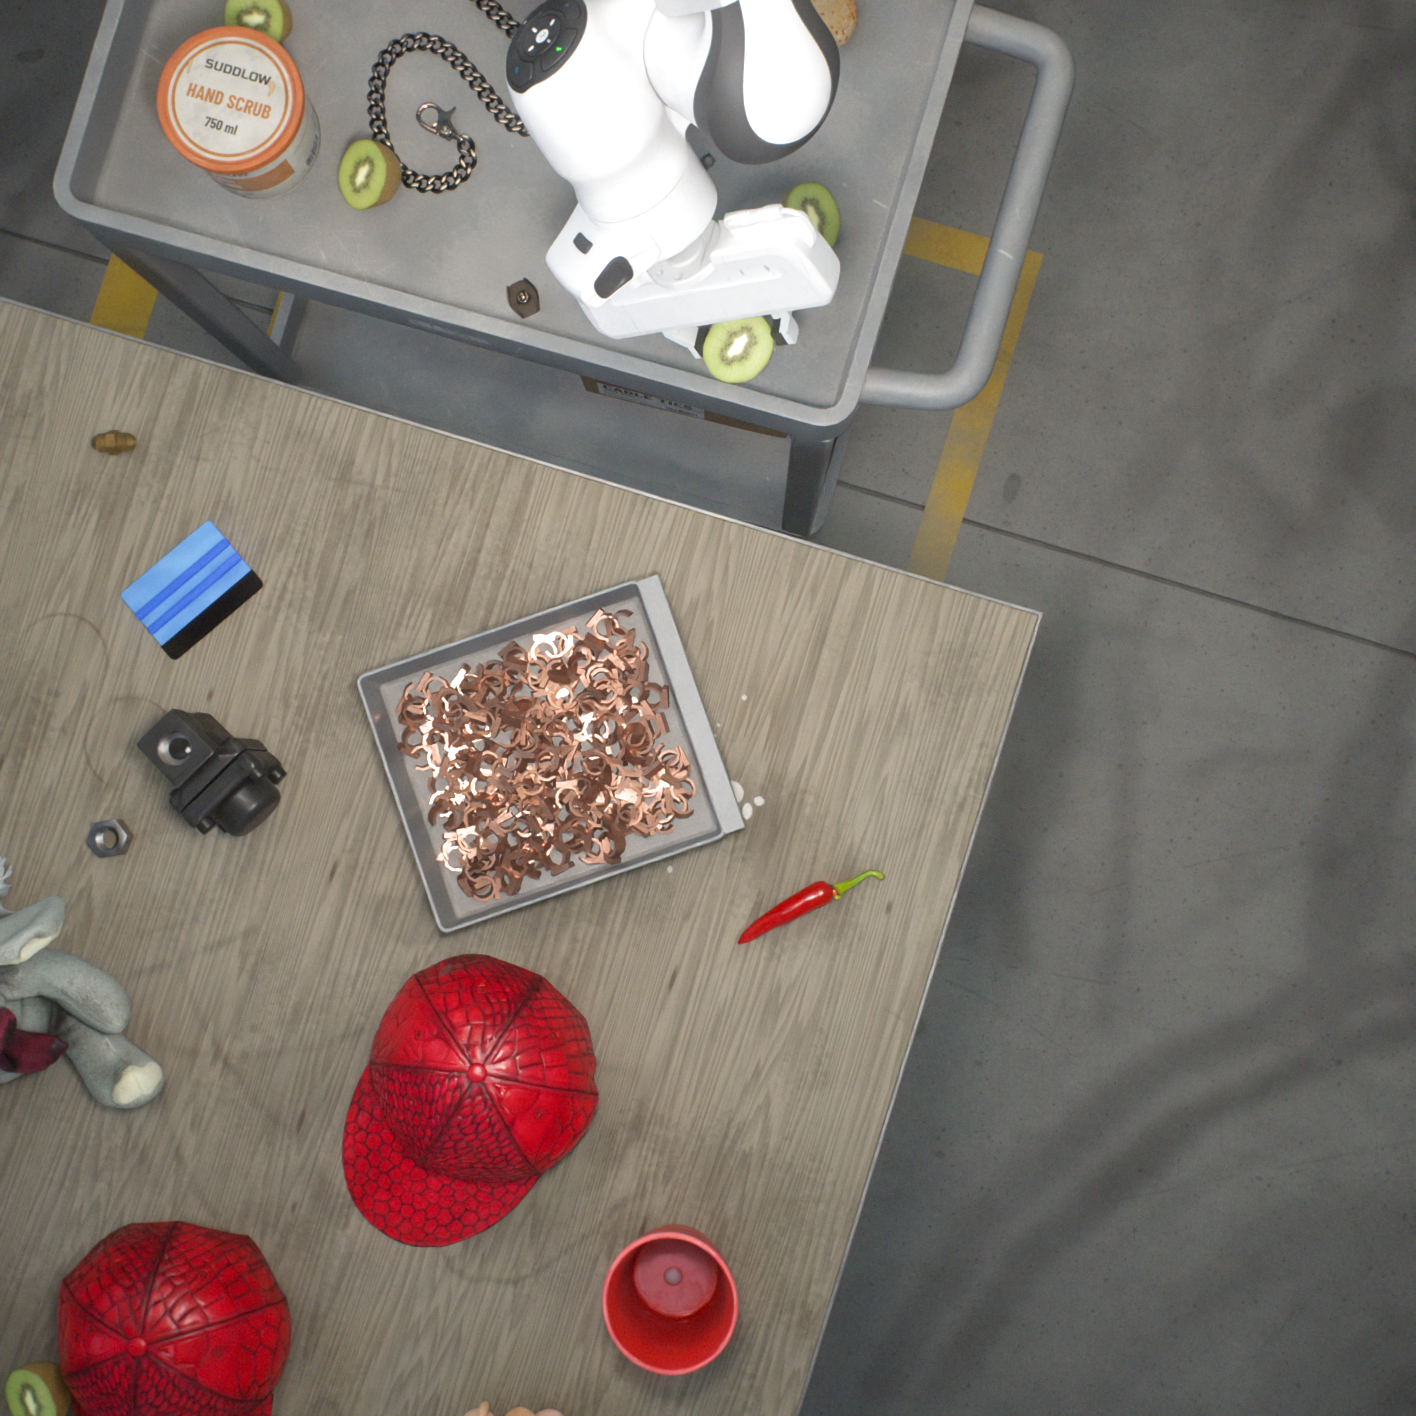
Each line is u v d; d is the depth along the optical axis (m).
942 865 1.483
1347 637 2.277
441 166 1.541
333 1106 1.494
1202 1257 2.245
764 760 1.493
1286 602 2.275
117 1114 1.501
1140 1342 2.243
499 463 1.512
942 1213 2.259
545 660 1.488
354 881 1.501
